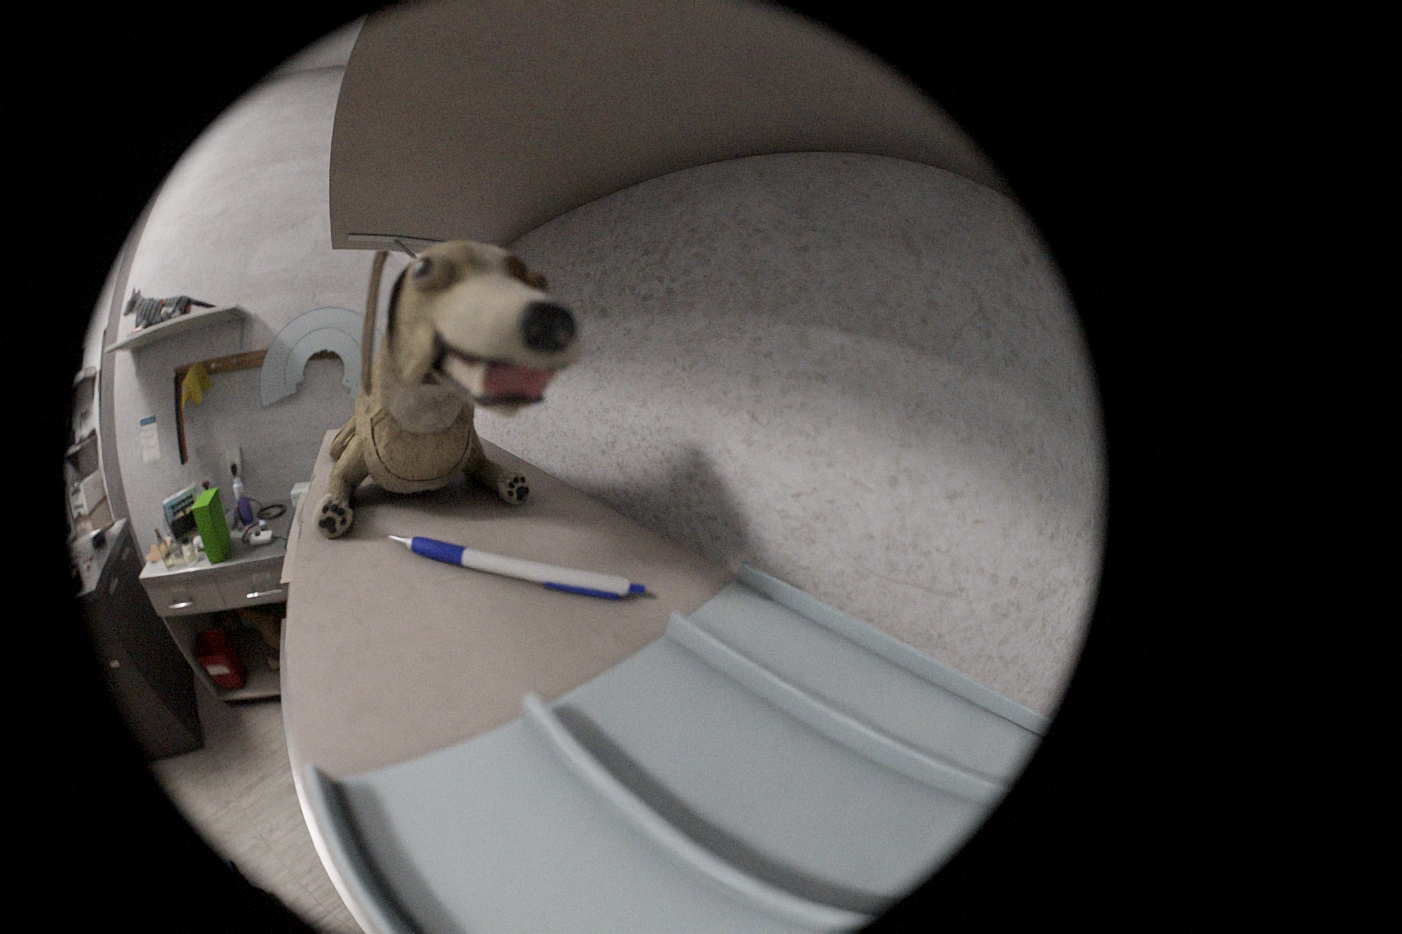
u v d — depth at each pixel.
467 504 0.243
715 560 0.230
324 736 0.058
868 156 0.067
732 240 0.173
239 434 0.833
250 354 0.758
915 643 0.110
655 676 0.109
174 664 0.381
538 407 0.387
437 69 0.053
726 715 0.090
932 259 0.072
